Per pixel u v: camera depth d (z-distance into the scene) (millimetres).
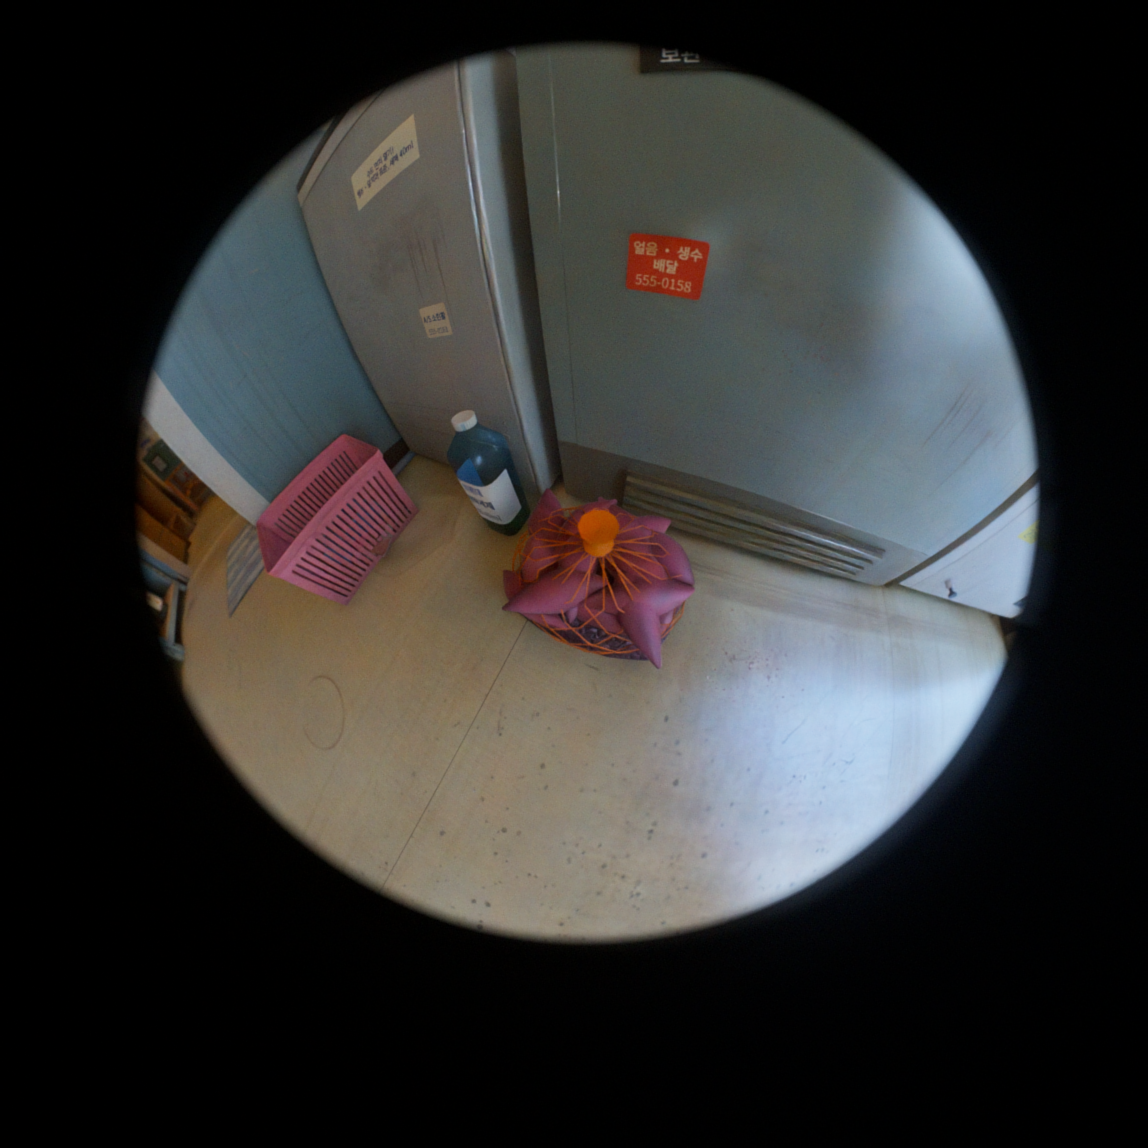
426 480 695
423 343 358
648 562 316
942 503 163
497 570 499
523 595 302
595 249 200
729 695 310
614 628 290
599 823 183
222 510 650
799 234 108
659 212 148
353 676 311
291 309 261
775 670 322
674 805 194
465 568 501
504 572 374
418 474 717
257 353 228
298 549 289
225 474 223
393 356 413
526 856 135
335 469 520
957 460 121
